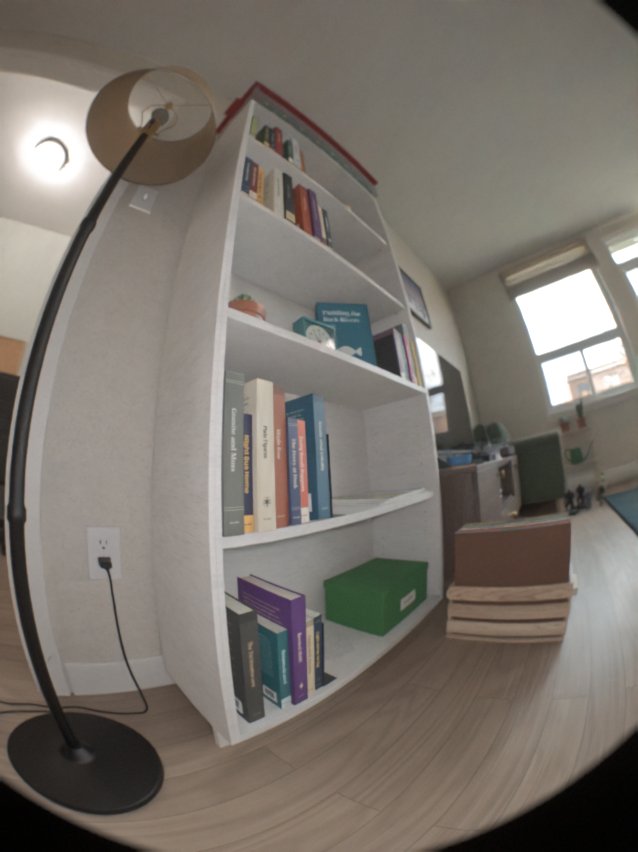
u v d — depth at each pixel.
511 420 2.403
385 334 0.898
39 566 0.334
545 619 0.362
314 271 0.828
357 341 0.804
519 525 0.538
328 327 0.728
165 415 0.528
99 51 0.634
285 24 0.766
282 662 0.326
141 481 0.541
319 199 0.918
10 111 0.759
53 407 0.456
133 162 0.645
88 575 0.400
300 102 1.284
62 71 0.535
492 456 1.168
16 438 0.250
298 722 0.295
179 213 0.791
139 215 0.690
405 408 0.956
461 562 0.592
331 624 0.617
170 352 0.582
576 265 1.921
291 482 0.444
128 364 0.590
